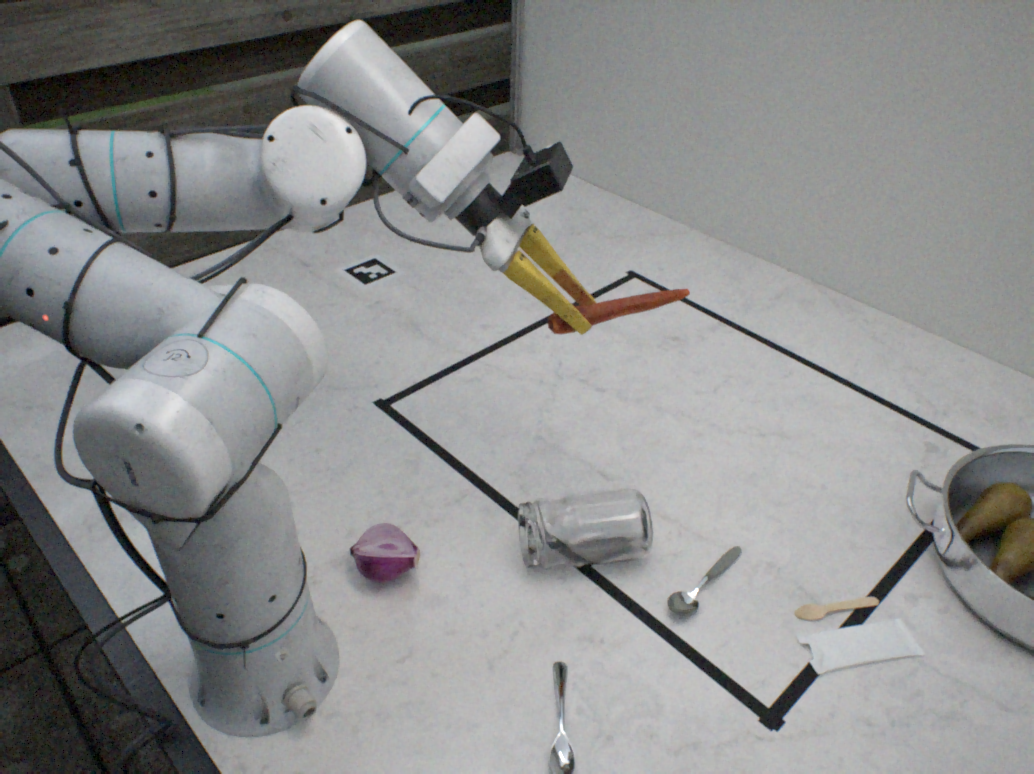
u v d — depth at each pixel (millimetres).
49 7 1737
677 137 1681
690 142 1662
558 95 1876
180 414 605
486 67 2587
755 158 1568
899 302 1474
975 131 1265
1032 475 1100
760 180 1580
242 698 824
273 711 839
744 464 1176
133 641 937
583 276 1580
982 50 1212
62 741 1760
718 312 1490
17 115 1813
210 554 692
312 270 1576
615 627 955
